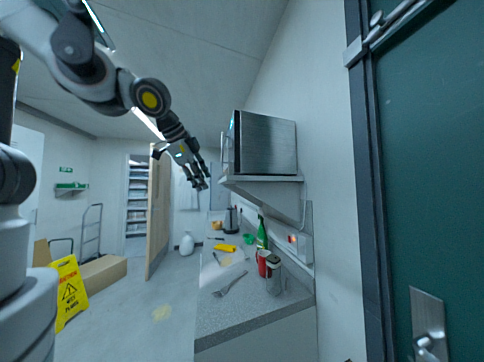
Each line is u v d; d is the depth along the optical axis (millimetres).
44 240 1779
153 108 268
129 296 1636
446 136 249
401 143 307
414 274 286
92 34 202
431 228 265
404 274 300
